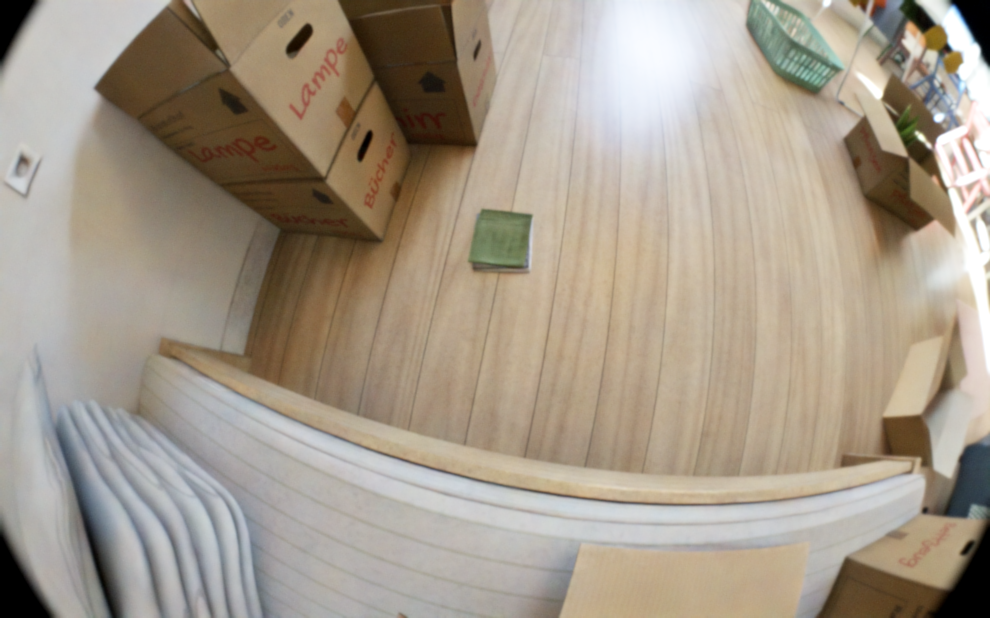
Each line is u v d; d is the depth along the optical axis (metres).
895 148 0.504
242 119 0.425
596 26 1.112
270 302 0.931
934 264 0.631
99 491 0.144
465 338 0.835
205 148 0.505
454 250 0.899
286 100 0.447
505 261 0.857
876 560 0.157
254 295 0.927
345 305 0.895
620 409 0.748
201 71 0.297
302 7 0.386
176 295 0.631
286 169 0.590
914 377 0.501
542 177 0.928
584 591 0.272
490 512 0.369
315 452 0.412
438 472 0.464
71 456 0.149
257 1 0.286
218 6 0.224
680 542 0.321
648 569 0.279
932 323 0.581
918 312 0.619
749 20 1.028
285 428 0.447
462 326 0.844
